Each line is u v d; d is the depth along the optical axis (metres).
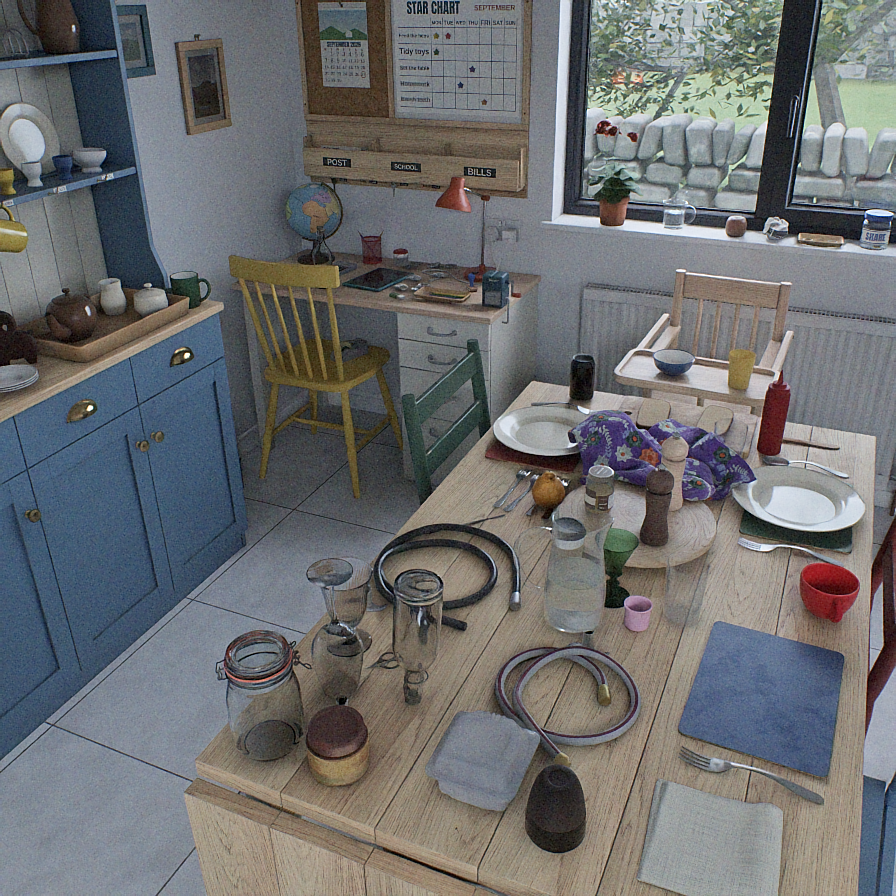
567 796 1.117
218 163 3.274
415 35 3.262
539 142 3.262
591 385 2.351
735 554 1.736
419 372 3.262
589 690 1.409
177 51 2.963
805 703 1.369
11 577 2.178
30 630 2.265
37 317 2.603
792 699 1.377
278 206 3.670
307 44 3.447
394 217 3.639
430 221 3.580
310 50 3.453
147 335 2.470
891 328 2.942
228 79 3.239
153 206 3.006
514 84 3.192
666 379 2.522
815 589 1.525
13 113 2.388
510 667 1.443
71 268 2.688
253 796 1.359
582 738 1.300
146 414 2.514
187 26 2.996
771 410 2.043
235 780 1.270
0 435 2.064
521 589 1.647
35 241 2.548
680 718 1.352
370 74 3.395
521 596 1.628
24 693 2.283
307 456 3.723
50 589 2.294
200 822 1.296
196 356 2.672
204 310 2.654
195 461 2.771
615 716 1.358
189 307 2.660
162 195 3.036
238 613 2.799
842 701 1.378
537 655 1.474
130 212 2.682
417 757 1.293
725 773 1.256
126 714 2.412
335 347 3.179
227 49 3.203
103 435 2.373
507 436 2.147
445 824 1.187
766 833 1.146
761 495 1.913
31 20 2.399
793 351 3.115
